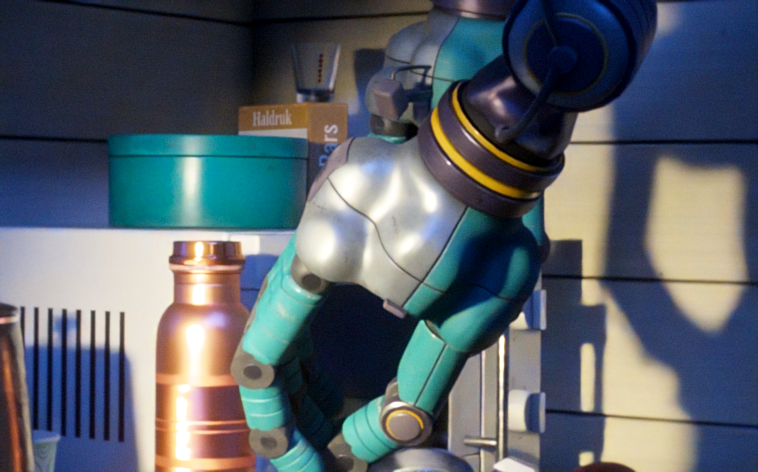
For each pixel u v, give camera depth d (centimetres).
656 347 206.6
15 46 203.0
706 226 203.5
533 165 120.0
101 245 171.2
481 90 117.8
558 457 212.9
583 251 211.2
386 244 121.1
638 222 207.7
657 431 206.6
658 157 206.4
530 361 198.4
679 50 205.0
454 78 152.5
